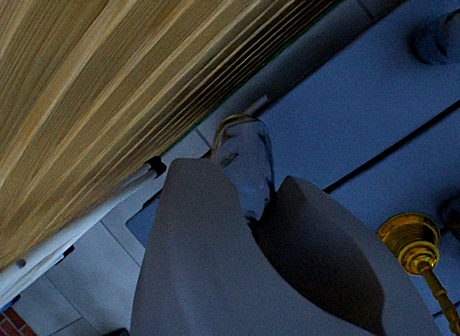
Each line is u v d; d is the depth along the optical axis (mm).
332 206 110
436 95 229
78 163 333
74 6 116
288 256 117
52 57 135
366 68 238
